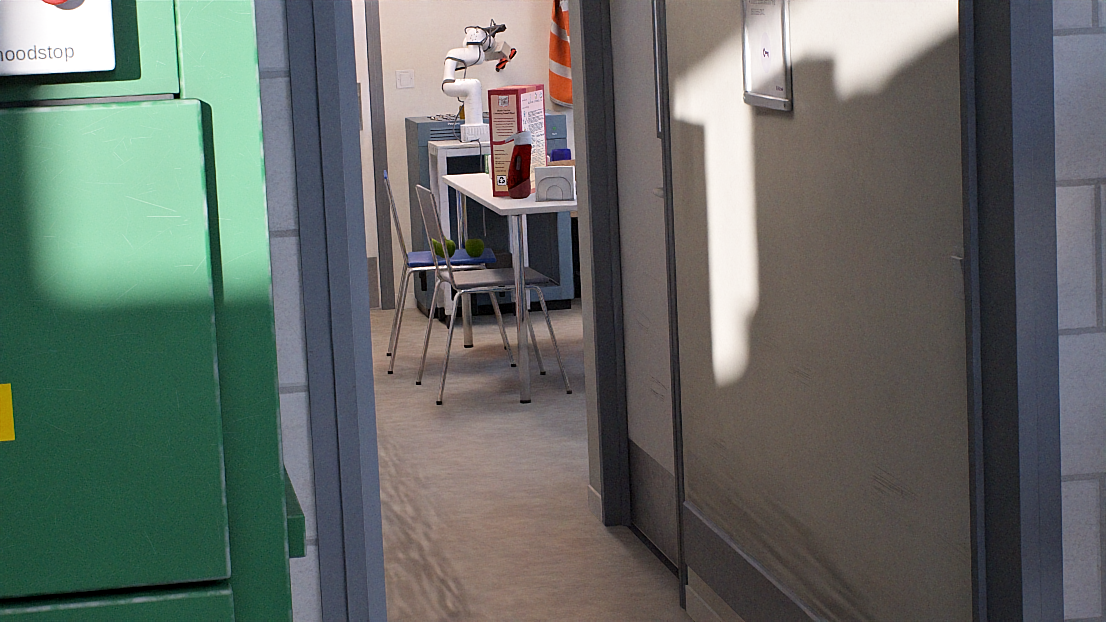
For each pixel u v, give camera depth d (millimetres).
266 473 2731
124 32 2645
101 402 2655
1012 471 3676
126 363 2654
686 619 6276
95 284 2638
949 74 4129
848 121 4704
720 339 5819
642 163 6852
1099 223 3632
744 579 5659
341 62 3625
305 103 3401
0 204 2610
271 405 2723
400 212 12125
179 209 2643
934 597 4396
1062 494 3675
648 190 6800
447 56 11544
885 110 4478
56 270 2629
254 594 2746
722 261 5747
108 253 2636
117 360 2652
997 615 3784
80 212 2626
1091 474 3679
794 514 5280
